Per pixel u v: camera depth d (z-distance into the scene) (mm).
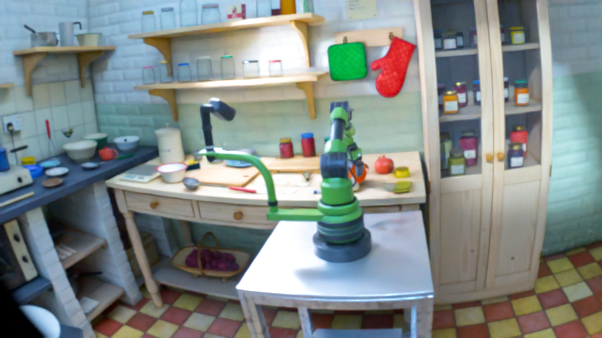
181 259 1746
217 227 2083
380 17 1929
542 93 1501
